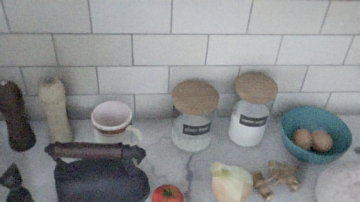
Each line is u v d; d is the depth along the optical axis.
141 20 0.730
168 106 0.884
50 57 0.769
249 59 0.813
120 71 0.806
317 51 0.813
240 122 0.805
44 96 0.733
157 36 0.757
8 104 0.723
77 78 0.809
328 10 0.750
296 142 0.826
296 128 0.886
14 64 0.773
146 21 0.733
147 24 0.737
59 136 0.807
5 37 0.731
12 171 0.642
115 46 0.764
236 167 0.719
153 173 0.789
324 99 0.909
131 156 0.664
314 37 0.788
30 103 0.843
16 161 0.793
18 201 0.669
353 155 0.857
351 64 0.845
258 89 0.769
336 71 0.854
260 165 0.820
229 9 0.730
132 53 0.782
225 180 0.700
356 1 0.742
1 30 0.720
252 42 0.785
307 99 0.904
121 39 0.754
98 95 0.845
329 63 0.837
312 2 0.735
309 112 0.879
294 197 0.763
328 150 0.829
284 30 0.772
